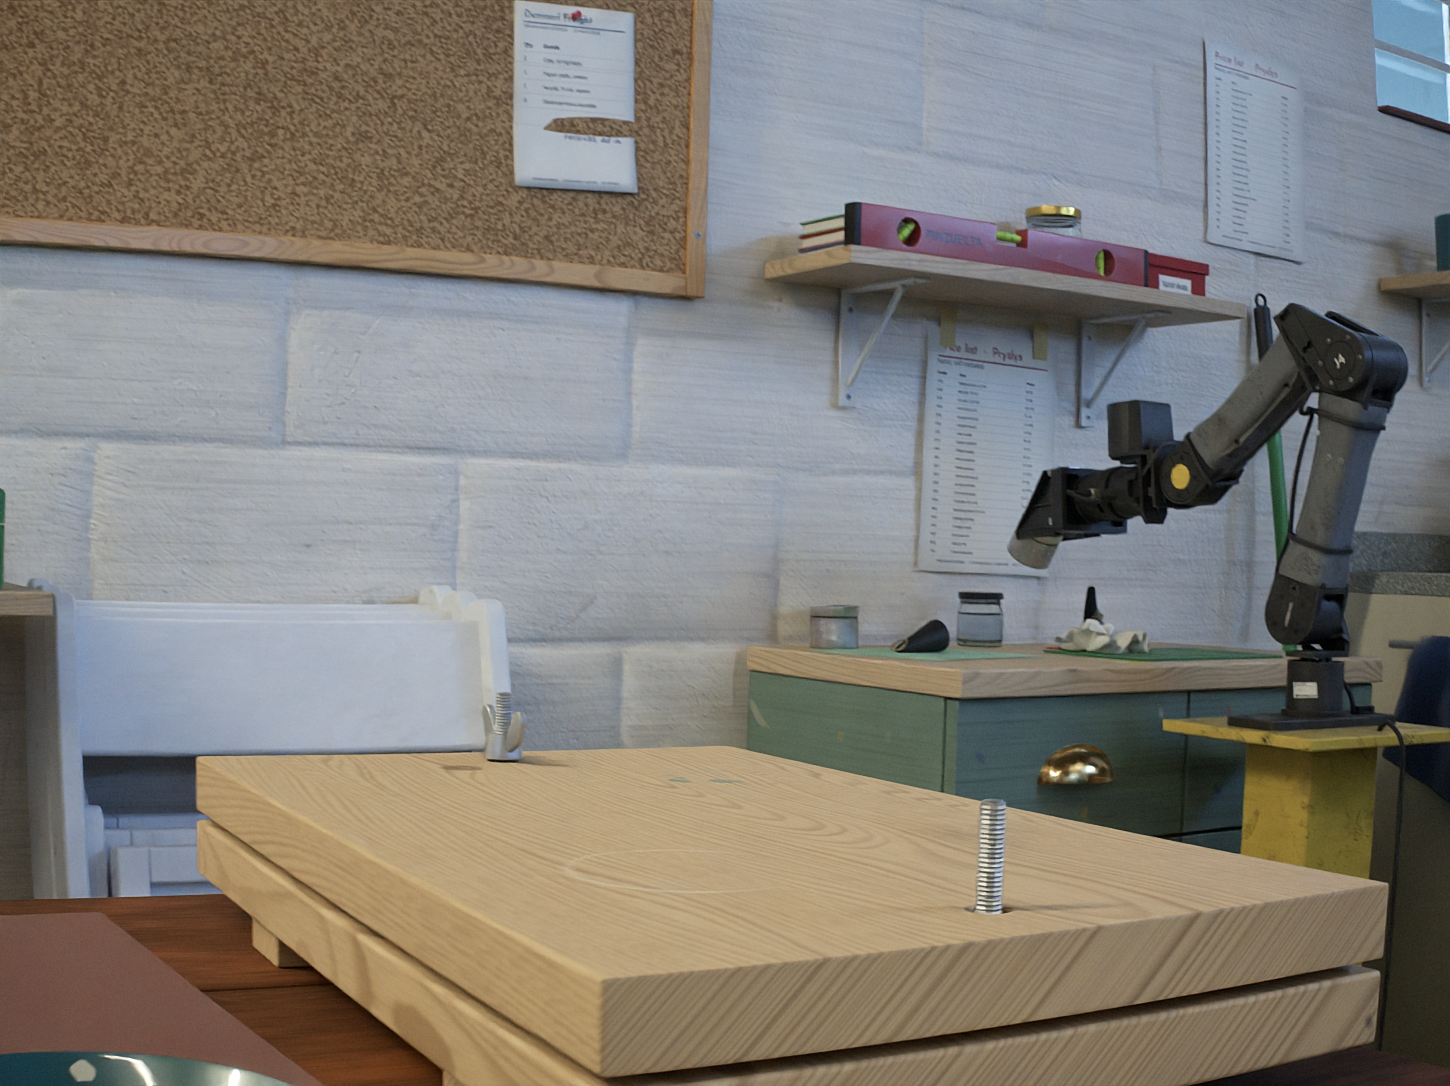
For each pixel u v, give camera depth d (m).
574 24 2.004
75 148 1.726
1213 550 2.535
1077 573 2.407
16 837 1.721
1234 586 2.559
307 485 1.879
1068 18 2.389
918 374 2.270
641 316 2.073
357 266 1.886
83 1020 0.429
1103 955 0.363
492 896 0.380
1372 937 0.404
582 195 2.015
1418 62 2.928
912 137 2.262
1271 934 0.387
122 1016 0.437
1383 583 2.584
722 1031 0.322
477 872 0.407
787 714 2.062
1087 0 2.408
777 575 2.175
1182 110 2.499
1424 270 2.784
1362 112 2.706
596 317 2.042
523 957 0.340
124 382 1.776
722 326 2.125
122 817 1.679
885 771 1.899
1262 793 1.841
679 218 2.078
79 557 1.758
